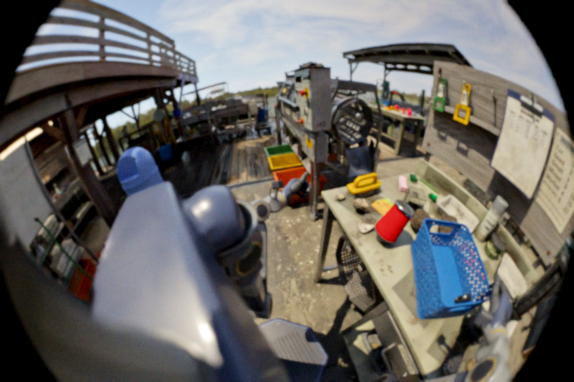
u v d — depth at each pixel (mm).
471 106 324
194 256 120
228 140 4342
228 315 86
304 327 736
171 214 160
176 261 111
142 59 1764
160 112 3226
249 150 3522
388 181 735
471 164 406
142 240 128
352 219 564
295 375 511
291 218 1796
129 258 109
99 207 1357
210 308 84
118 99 2820
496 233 277
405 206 410
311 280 1211
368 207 567
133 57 1482
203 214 200
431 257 288
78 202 1899
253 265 277
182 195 2337
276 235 1622
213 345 64
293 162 2579
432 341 187
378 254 436
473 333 122
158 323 69
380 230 440
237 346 67
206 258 140
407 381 175
